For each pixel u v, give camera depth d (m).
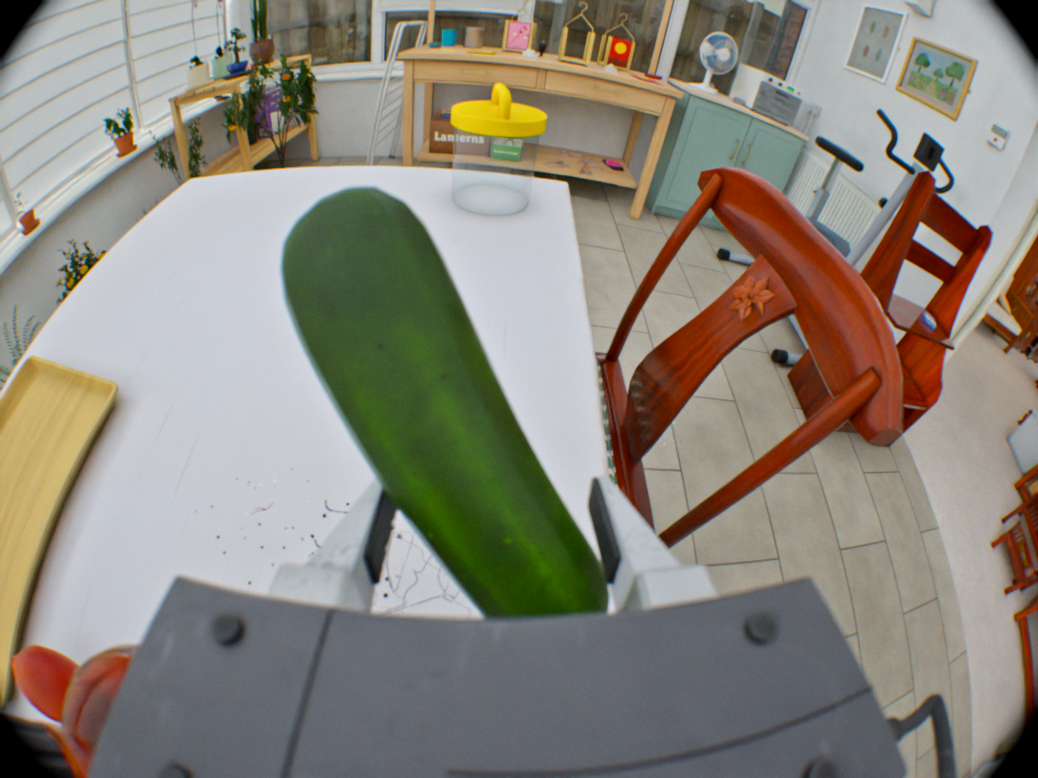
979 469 1.338
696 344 0.489
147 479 0.244
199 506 0.243
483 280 0.449
